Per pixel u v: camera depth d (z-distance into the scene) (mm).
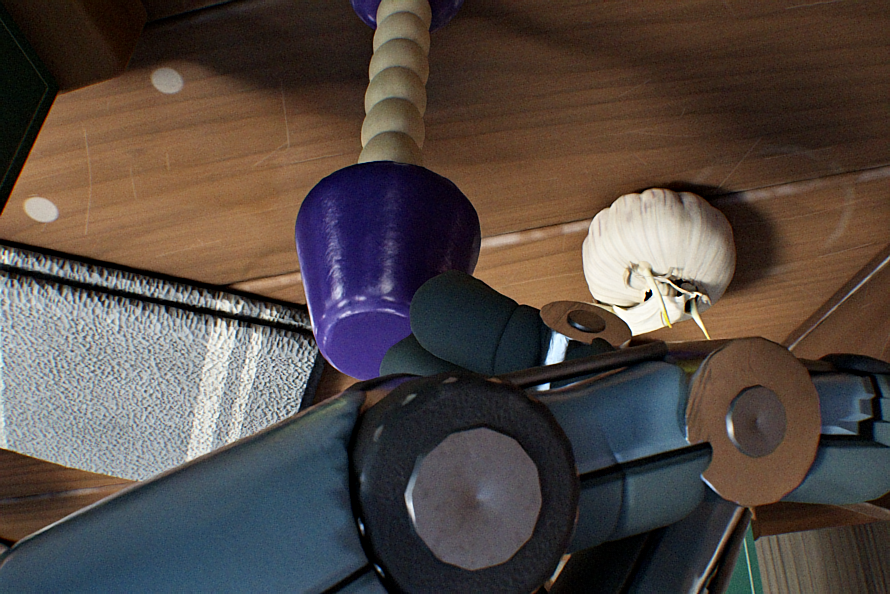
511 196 430
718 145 407
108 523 90
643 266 403
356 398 103
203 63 387
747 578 510
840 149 406
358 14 356
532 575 99
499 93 393
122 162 422
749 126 400
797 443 115
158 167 424
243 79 391
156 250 458
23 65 329
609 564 117
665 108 395
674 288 407
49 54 338
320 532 90
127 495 94
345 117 403
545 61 382
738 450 112
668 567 122
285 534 89
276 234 449
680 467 109
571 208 433
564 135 406
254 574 86
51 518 628
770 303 470
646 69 383
